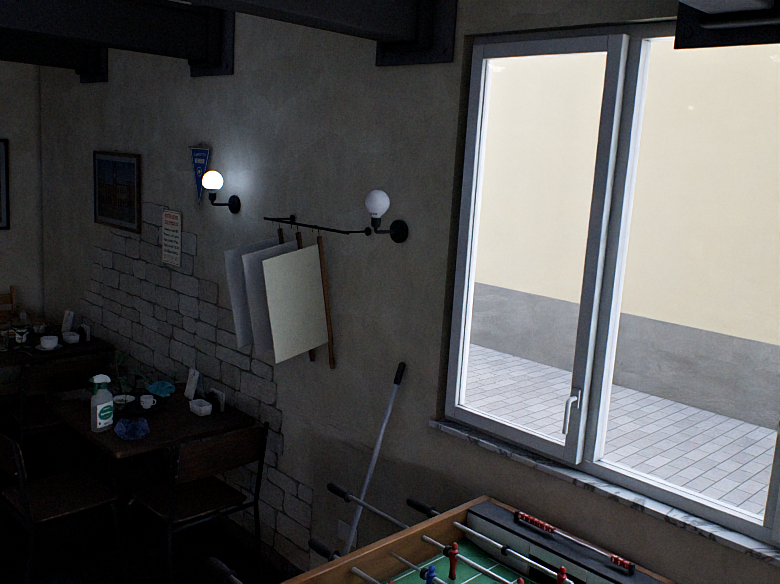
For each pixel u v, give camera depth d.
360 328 3.088
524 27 2.406
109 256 4.732
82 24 3.192
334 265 3.177
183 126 3.984
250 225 3.604
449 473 2.792
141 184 4.377
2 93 5.231
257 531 3.414
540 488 2.500
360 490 3.168
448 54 2.622
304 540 3.471
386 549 2.207
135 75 4.327
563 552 2.218
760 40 1.889
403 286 2.890
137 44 3.372
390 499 3.037
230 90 3.638
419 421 2.884
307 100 3.222
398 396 2.957
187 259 4.049
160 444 3.214
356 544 3.211
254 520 3.417
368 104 2.952
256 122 3.504
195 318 4.046
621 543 2.298
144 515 4.100
